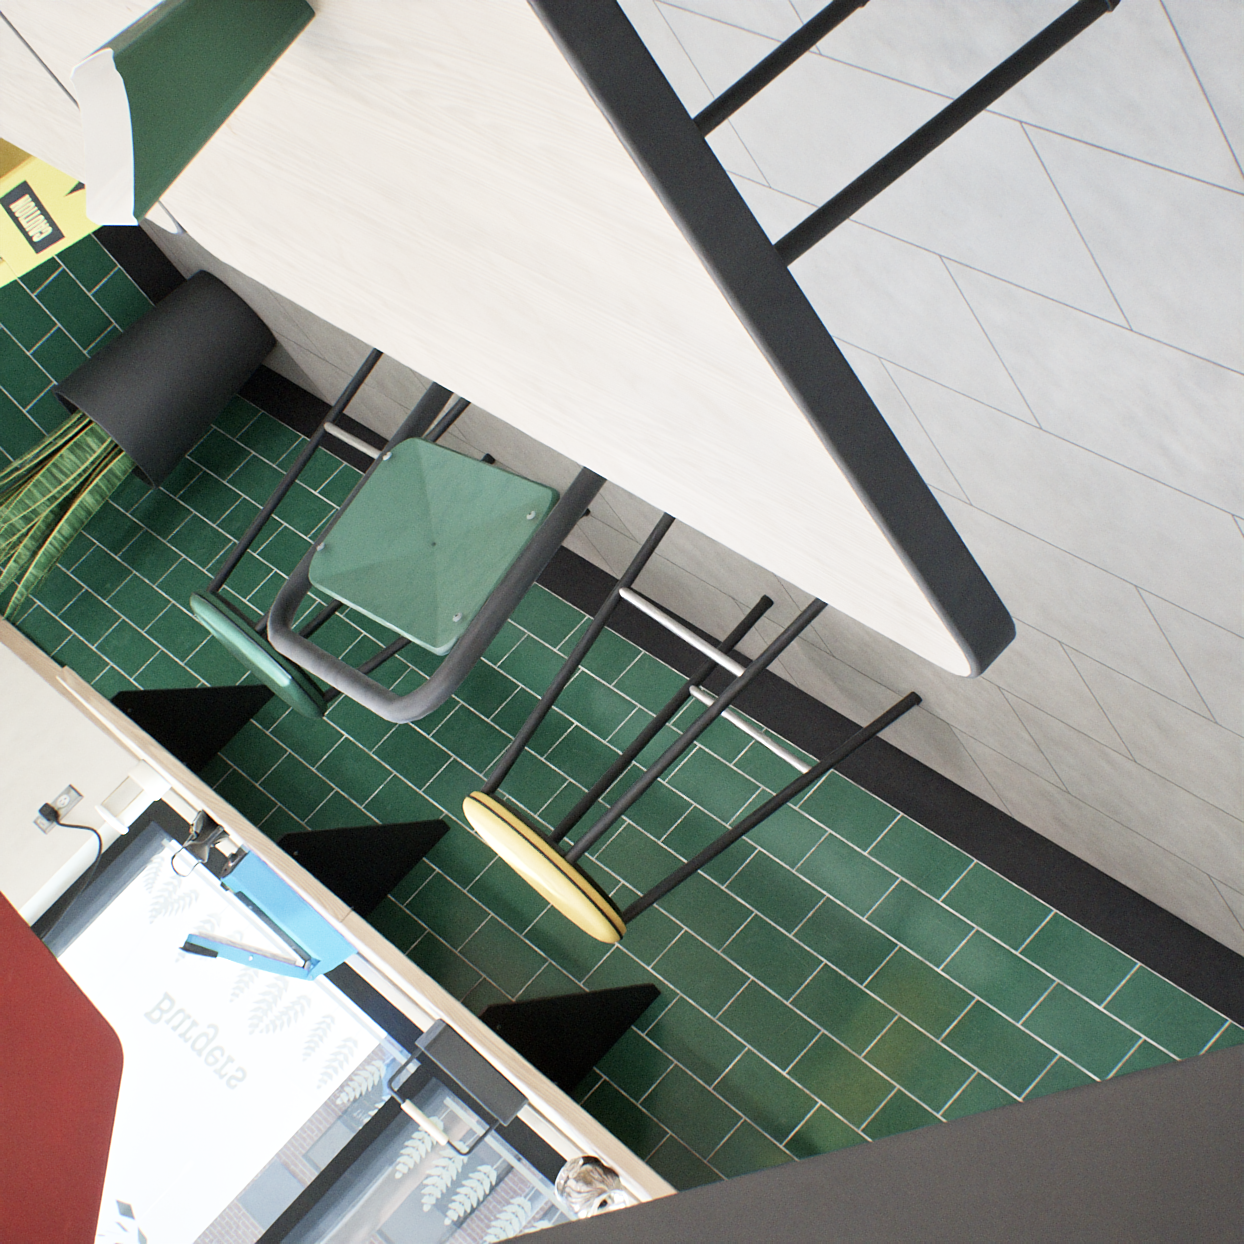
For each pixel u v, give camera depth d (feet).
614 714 18.283
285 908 17.645
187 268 21.856
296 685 17.326
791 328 3.590
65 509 21.236
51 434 21.268
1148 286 9.041
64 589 22.180
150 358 20.938
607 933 14.830
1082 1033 15.029
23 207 15.068
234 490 21.904
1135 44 7.842
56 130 6.046
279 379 22.550
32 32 5.401
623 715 18.236
